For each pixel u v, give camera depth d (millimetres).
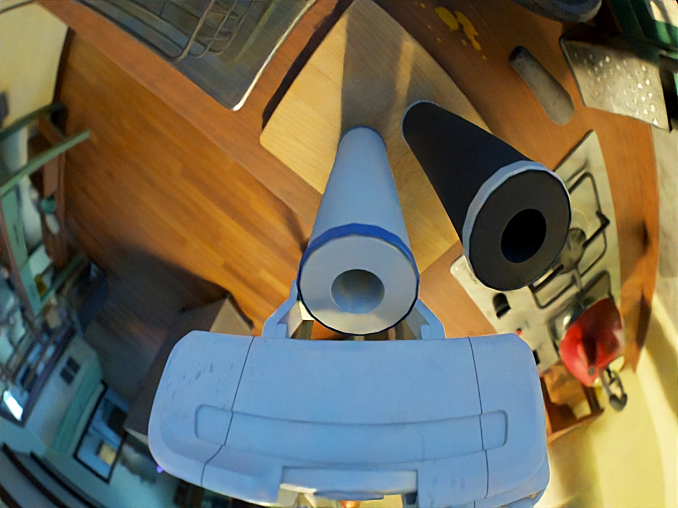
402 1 224
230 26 262
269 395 106
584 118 235
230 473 74
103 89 1048
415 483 75
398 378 107
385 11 236
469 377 102
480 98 275
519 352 105
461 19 221
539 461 68
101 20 220
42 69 672
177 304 2047
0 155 622
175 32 261
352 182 162
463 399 96
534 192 89
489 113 283
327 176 352
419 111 242
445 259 422
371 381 108
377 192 152
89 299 1778
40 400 2080
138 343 2671
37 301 1275
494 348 110
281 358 119
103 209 1582
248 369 115
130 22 235
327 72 275
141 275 1925
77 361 3054
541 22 183
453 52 249
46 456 2265
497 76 251
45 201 1191
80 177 1430
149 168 1359
